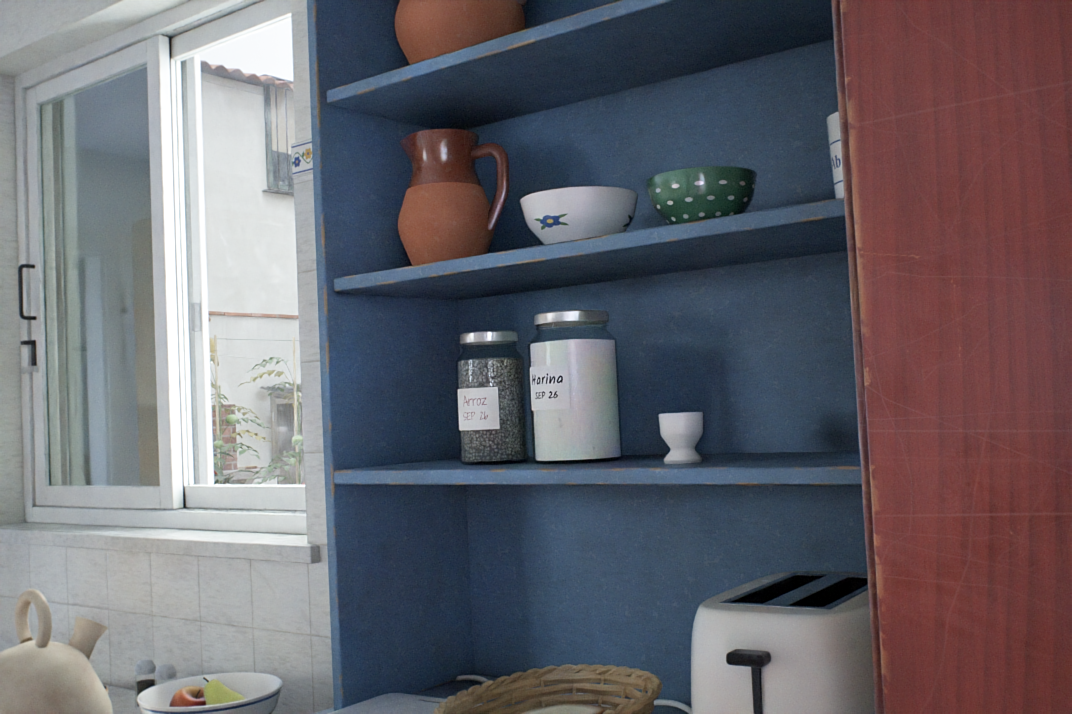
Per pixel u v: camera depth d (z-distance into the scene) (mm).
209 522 2175
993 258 387
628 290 1451
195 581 2041
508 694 1260
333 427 1423
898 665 406
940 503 397
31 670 1463
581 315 1290
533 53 1285
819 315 1293
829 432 1285
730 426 1361
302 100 1885
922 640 401
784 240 1165
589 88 1438
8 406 2583
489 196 1593
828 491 1285
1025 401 380
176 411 2280
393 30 1559
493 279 1385
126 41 2361
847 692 927
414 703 1388
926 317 401
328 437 1422
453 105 1486
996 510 386
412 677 1505
